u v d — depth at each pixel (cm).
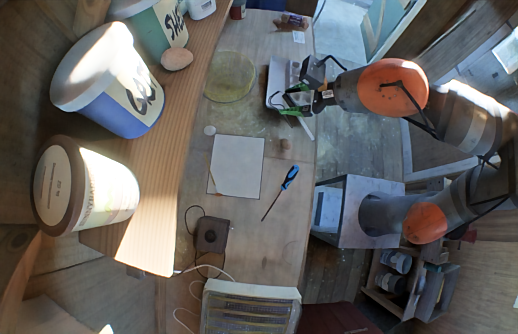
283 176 76.2
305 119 80.6
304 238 71.5
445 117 22.2
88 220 16.3
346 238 79.5
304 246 70.9
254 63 86.4
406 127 161.0
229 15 93.1
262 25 92.2
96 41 16.0
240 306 61.9
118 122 23.2
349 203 82.6
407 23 100.9
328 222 125.9
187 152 29.8
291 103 49.5
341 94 35.8
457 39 66.5
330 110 176.1
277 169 76.7
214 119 80.8
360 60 189.8
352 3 217.4
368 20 170.8
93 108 18.0
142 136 29.3
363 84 31.1
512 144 10.9
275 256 70.3
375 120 174.4
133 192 25.5
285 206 74.0
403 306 107.8
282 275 68.8
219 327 59.8
